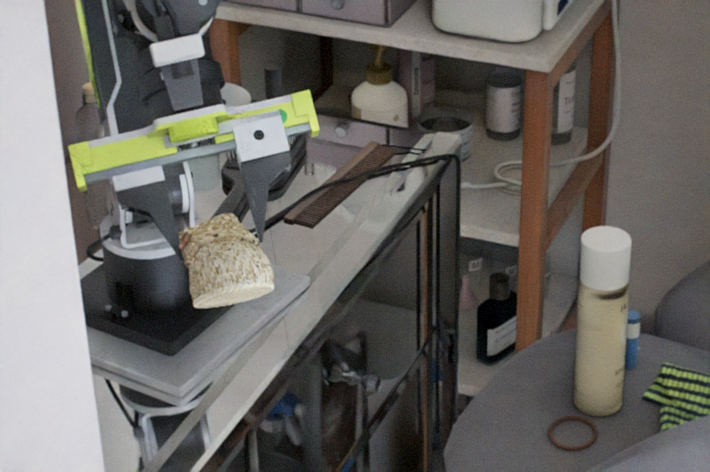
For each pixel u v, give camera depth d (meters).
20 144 0.659
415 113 2.318
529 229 2.049
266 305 1.573
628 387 1.734
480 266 2.411
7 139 0.650
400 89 2.119
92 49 1.466
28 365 0.698
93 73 1.481
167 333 1.511
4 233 0.661
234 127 1.236
